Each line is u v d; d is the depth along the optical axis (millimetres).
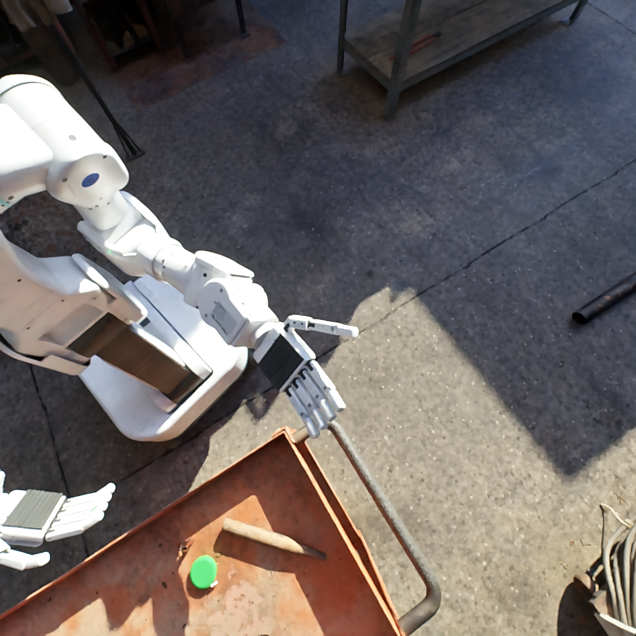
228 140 2090
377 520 1329
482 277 1666
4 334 644
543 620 1192
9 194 434
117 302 754
